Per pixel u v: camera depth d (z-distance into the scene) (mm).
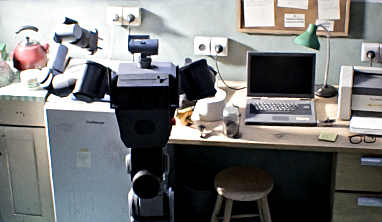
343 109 4444
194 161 5150
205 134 4372
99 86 3713
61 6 4815
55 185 4659
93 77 3688
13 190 4814
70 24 4094
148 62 3701
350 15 4641
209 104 4442
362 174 4318
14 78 4683
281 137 4337
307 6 4633
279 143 4288
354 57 4743
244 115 4536
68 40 4088
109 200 4660
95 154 4544
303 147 4278
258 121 4433
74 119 4466
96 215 4713
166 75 3636
